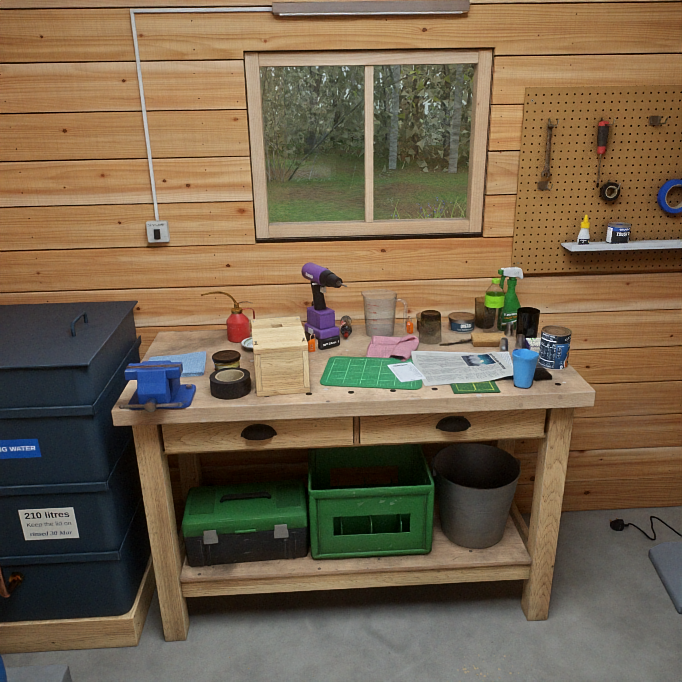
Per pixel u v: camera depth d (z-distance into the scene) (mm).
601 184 2201
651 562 2433
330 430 1876
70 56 1990
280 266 2269
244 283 2284
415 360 2024
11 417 1778
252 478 2583
